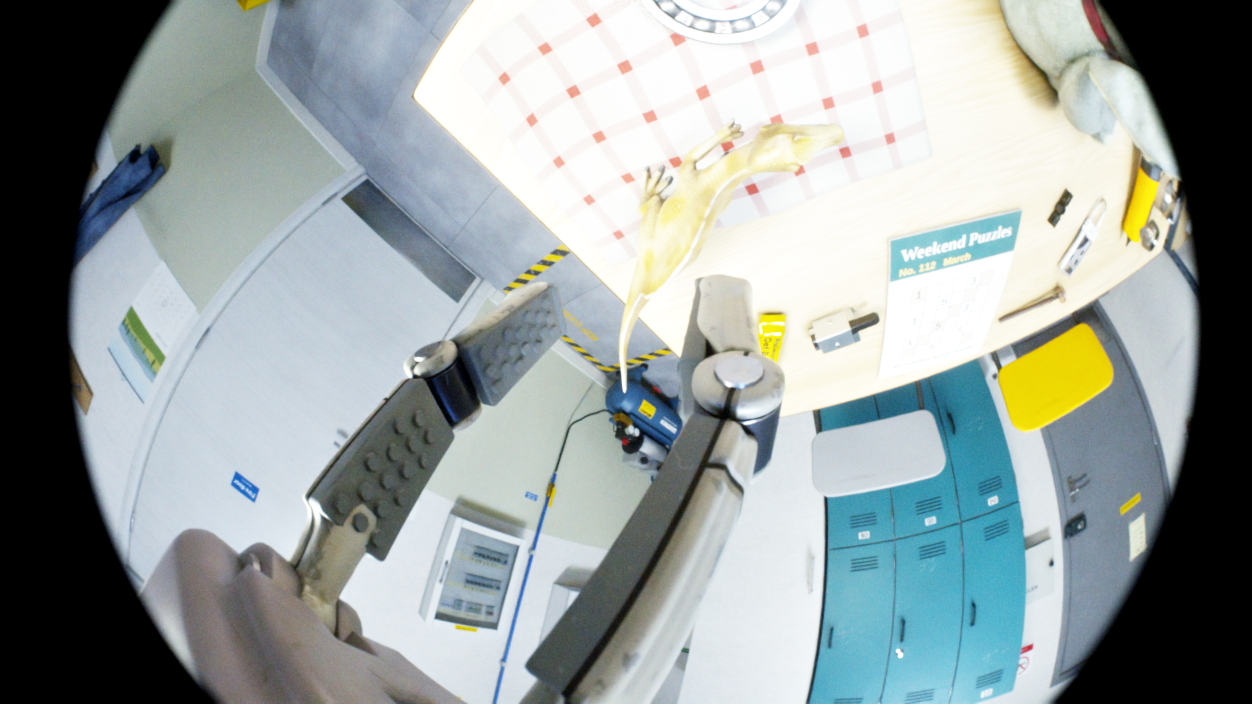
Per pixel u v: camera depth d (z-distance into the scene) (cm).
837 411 135.9
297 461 60.4
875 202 22.0
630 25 16.1
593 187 27.2
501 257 136.2
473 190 110.6
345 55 61.0
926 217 21.1
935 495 79.1
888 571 73.8
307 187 80.6
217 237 44.8
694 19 14.1
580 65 18.9
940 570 58.2
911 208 21.1
